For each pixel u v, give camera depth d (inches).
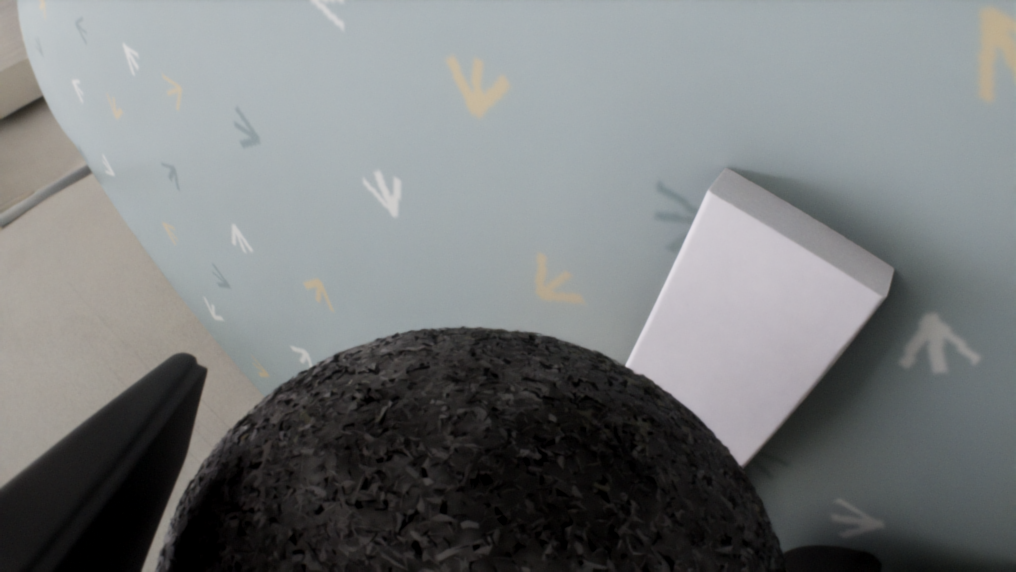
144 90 8.80
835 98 3.42
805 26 3.31
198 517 1.98
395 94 5.61
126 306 17.15
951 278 3.49
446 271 6.56
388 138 5.99
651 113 4.24
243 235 9.12
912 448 4.27
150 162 10.06
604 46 4.17
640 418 2.15
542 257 5.62
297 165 7.21
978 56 2.76
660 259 4.86
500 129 5.12
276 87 6.65
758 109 3.76
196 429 14.97
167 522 13.21
